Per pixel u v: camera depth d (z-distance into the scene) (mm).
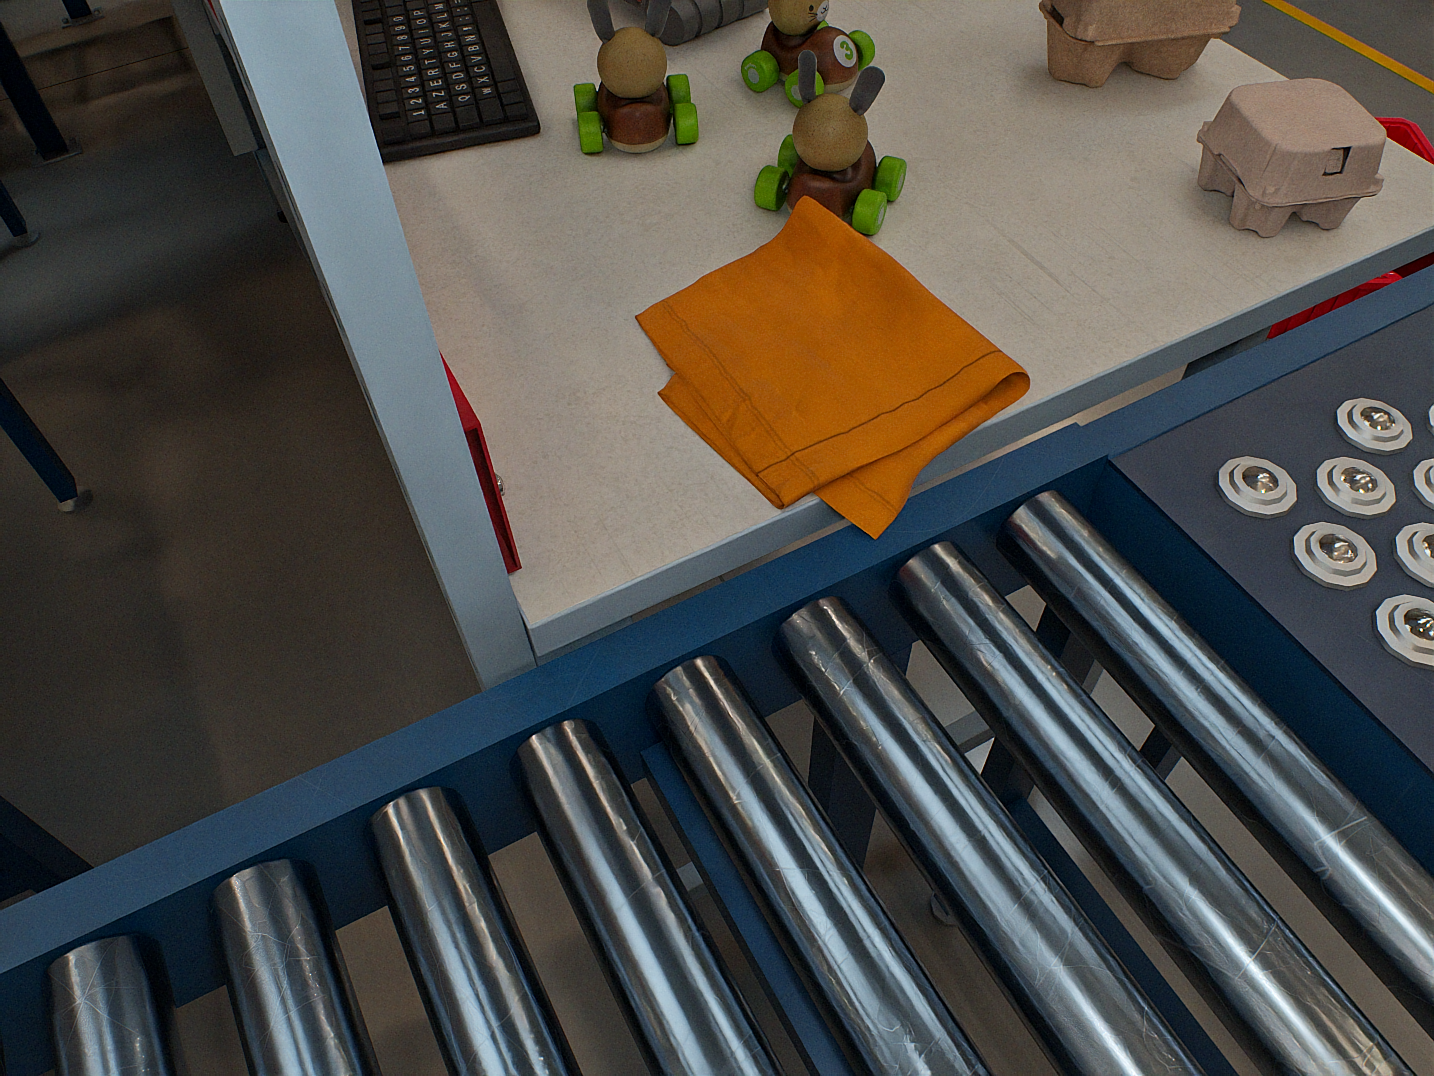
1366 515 591
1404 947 444
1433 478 600
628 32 758
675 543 578
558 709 523
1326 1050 413
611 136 801
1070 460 617
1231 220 737
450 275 728
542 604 555
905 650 674
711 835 561
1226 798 508
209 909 471
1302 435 633
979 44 910
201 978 534
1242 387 659
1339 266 713
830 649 535
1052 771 504
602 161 810
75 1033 428
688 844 568
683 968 440
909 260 725
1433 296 710
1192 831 472
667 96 816
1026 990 442
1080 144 810
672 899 463
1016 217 753
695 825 564
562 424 636
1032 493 607
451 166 811
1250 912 447
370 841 489
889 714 511
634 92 775
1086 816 490
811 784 830
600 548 577
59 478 1740
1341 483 599
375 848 485
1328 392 655
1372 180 703
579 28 945
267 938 451
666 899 461
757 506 593
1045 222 749
